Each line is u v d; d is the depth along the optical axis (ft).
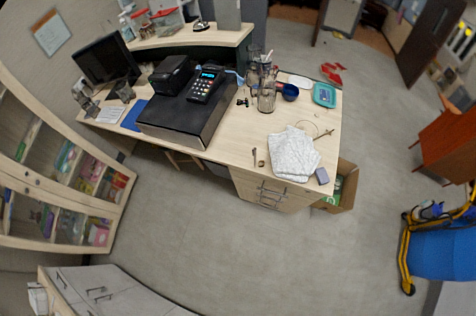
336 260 3.842
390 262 3.687
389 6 6.442
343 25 7.024
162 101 1.981
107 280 2.586
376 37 8.405
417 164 4.713
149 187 4.530
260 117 2.239
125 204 4.356
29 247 1.062
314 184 1.931
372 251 3.851
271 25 7.738
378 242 3.922
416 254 2.978
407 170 4.633
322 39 7.262
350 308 3.343
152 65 2.651
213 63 2.389
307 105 2.318
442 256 2.051
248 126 2.192
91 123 2.377
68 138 1.930
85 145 2.403
